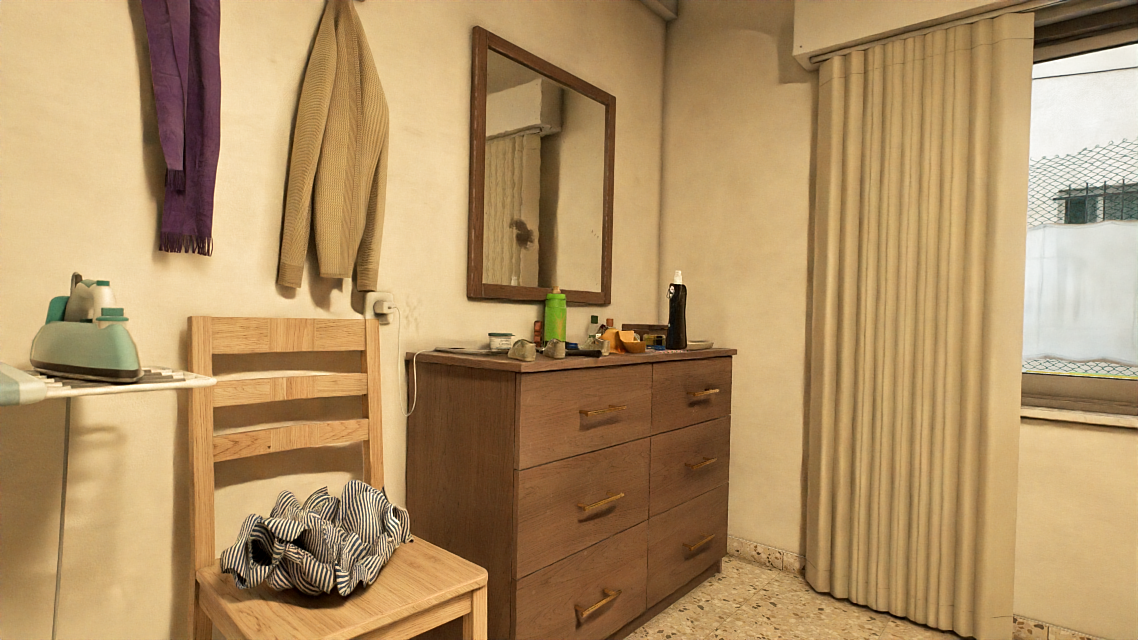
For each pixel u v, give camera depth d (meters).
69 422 0.984
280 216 1.361
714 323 2.473
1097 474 1.699
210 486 1.167
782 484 2.287
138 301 1.157
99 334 0.826
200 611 1.154
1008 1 1.711
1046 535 1.773
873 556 1.943
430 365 1.564
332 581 0.977
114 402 1.132
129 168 1.139
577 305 2.208
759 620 1.890
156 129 1.171
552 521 1.445
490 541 1.411
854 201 2.000
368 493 1.174
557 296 1.916
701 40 2.514
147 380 0.828
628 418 1.688
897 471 1.903
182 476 1.224
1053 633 1.753
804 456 2.233
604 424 1.599
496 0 1.852
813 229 2.213
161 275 1.185
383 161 1.449
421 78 1.646
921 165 1.874
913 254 1.883
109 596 1.135
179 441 1.218
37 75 1.034
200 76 1.180
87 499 1.105
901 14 1.875
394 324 1.603
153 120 1.167
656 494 1.820
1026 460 1.804
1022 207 1.735
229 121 1.273
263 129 1.327
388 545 1.120
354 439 1.403
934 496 1.833
